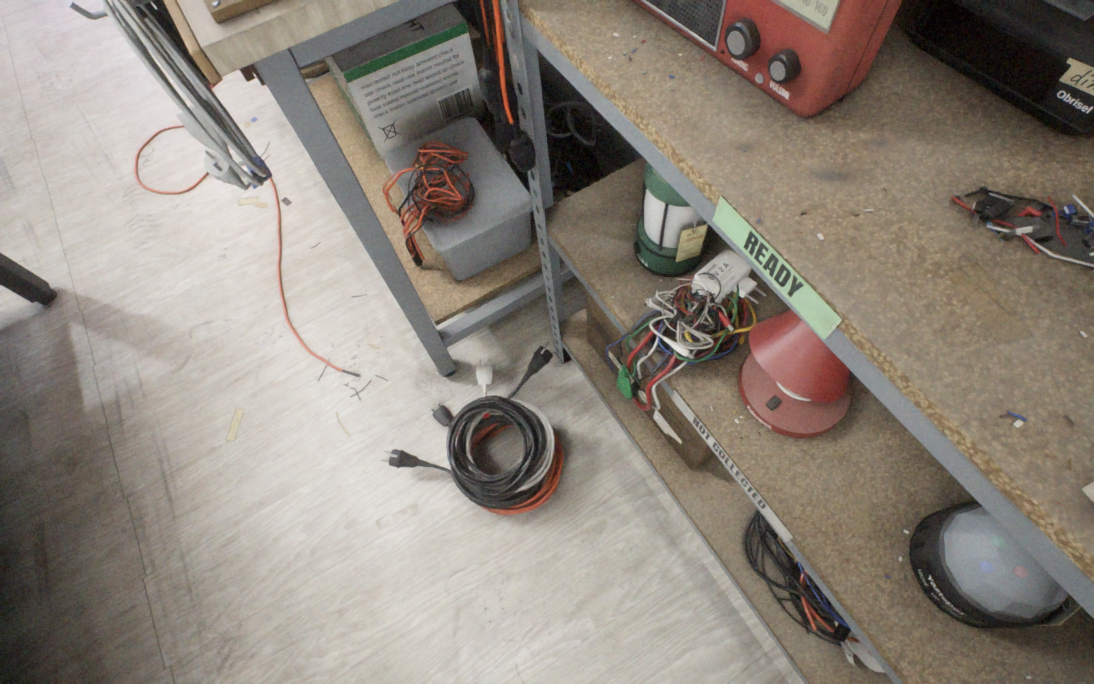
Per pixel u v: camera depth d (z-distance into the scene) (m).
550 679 1.049
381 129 1.367
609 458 1.228
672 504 1.175
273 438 1.302
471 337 1.384
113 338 1.456
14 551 1.226
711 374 0.761
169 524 1.229
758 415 0.717
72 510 1.258
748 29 0.443
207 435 1.317
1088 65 0.402
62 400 1.385
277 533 1.204
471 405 1.145
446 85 1.363
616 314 0.816
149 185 1.693
